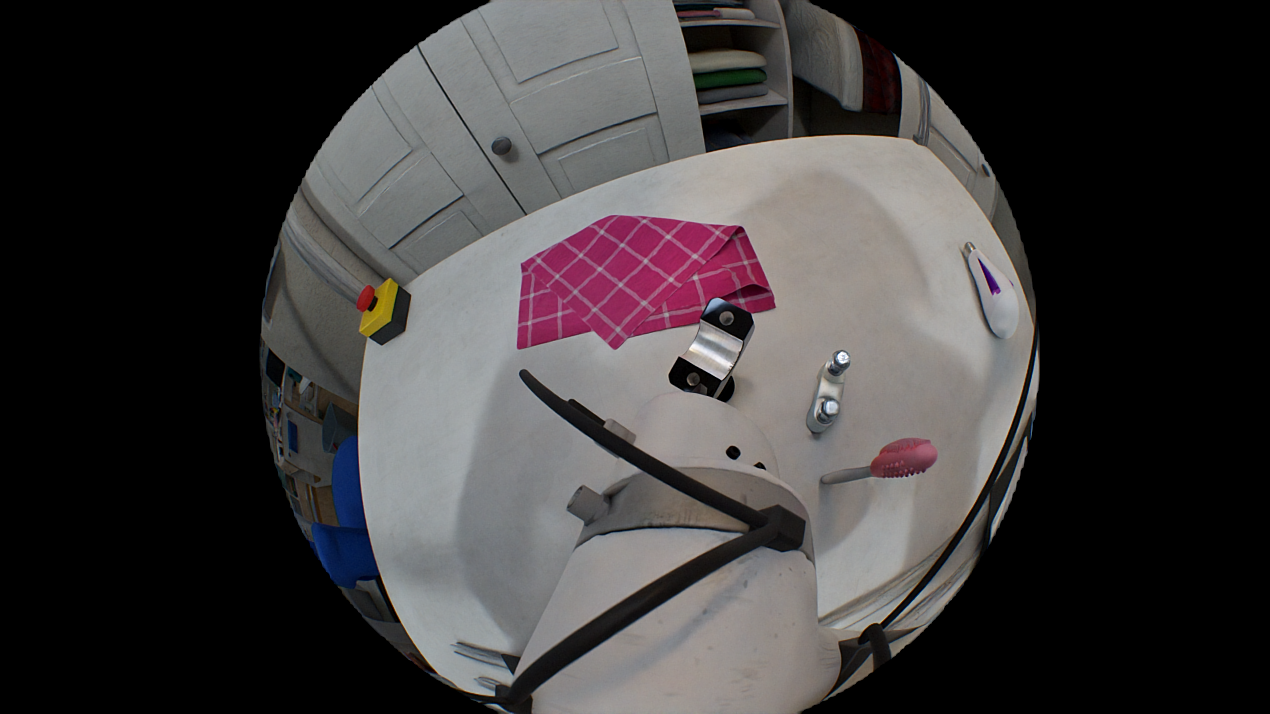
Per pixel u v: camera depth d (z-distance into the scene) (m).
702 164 0.374
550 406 0.076
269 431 1.250
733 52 0.601
